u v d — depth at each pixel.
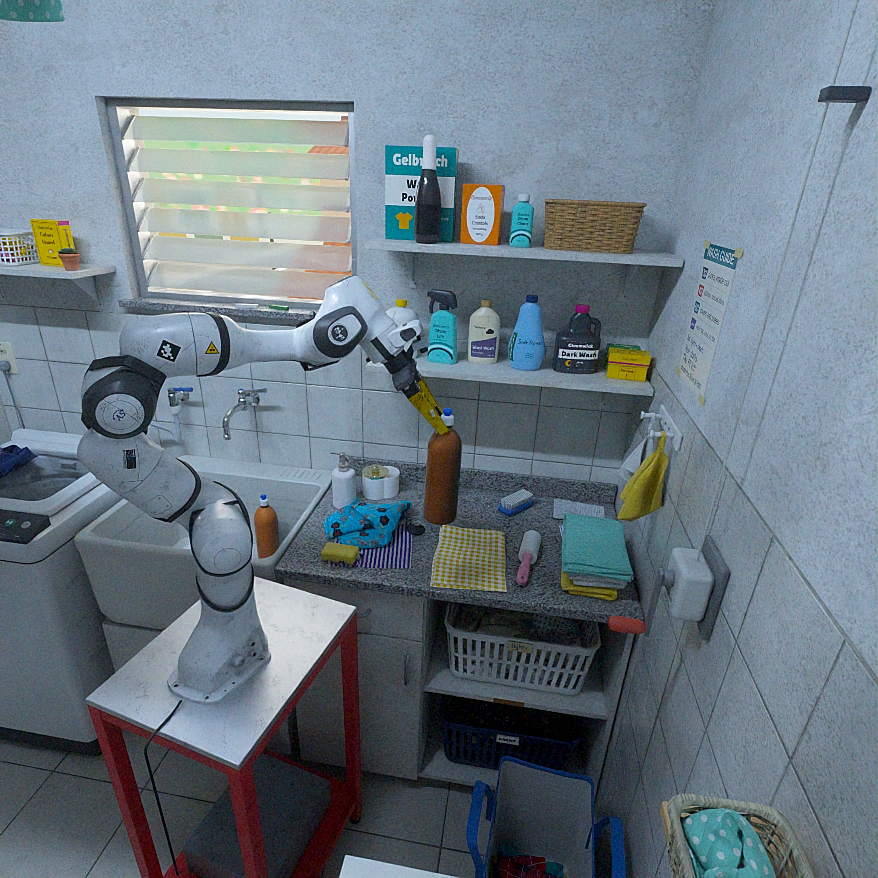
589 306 1.540
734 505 0.917
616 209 1.364
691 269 1.302
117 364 0.882
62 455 1.935
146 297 1.908
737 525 0.898
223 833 1.455
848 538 0.621
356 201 1.638
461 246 1.426
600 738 1.633
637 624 1.031
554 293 1.654
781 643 0.728
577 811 1.539
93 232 1.805
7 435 2.168
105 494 1.763
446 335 1.599
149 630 1.715
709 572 0.938
